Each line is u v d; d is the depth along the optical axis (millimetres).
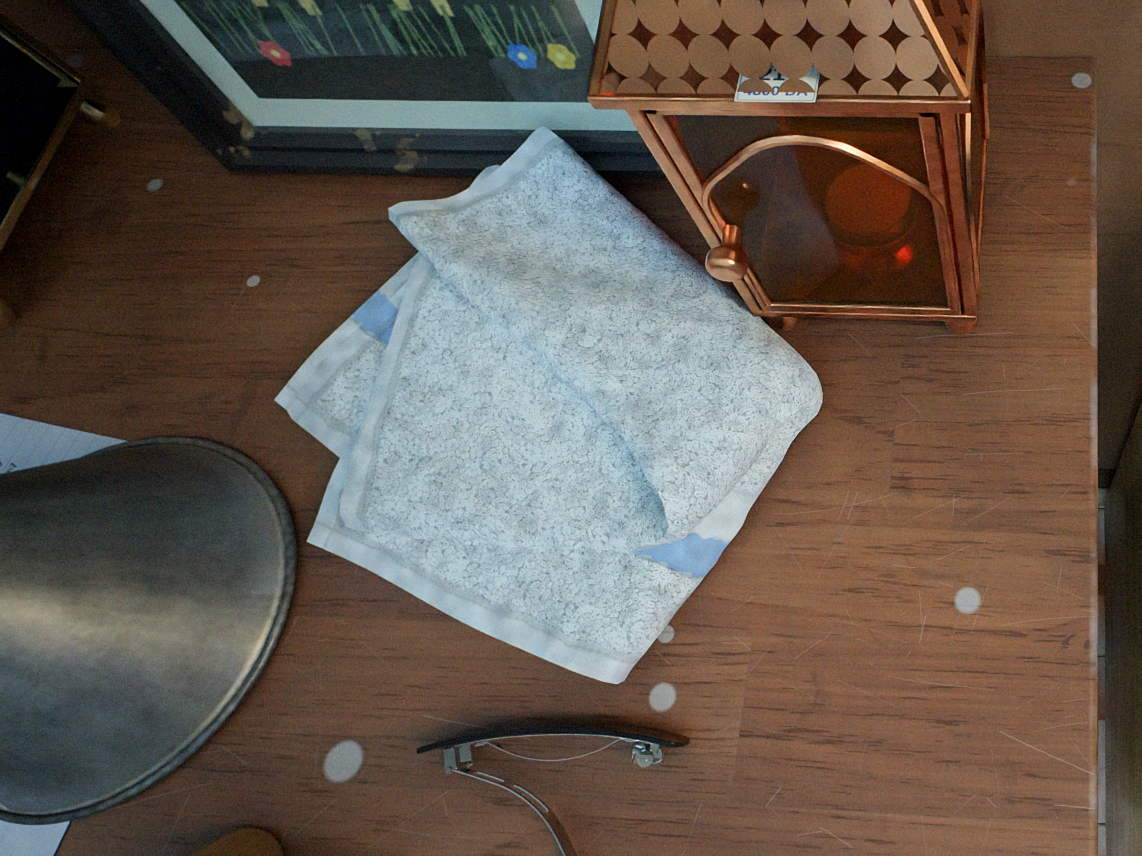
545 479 321
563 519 313
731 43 212
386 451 326
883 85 218
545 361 325
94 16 335
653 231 376
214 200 403
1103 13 401
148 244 394
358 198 402
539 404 333
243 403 362
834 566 330
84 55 440
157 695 296
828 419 354
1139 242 587
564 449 325
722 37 228
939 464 345
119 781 299
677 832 296
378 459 325
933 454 347
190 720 305
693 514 296
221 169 410
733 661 318
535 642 307
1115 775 921
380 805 301
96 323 379
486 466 323
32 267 391
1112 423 928
